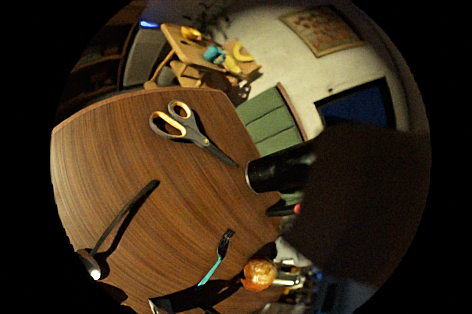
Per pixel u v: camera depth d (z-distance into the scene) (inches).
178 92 7.03
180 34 8.42
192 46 10.23
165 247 3.37
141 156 4.12
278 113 24.55
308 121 25.72
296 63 19.43
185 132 6.24
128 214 2.68
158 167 4.79
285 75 22.60
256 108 25.77
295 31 13.04
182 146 6.40
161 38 11.57
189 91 8.04
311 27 10.08
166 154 5.38
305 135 23.62
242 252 6.93
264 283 4.56
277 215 10.38
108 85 10.28
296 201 32.60
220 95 11.86
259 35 18.25
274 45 18.79
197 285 3.05
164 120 5.70
